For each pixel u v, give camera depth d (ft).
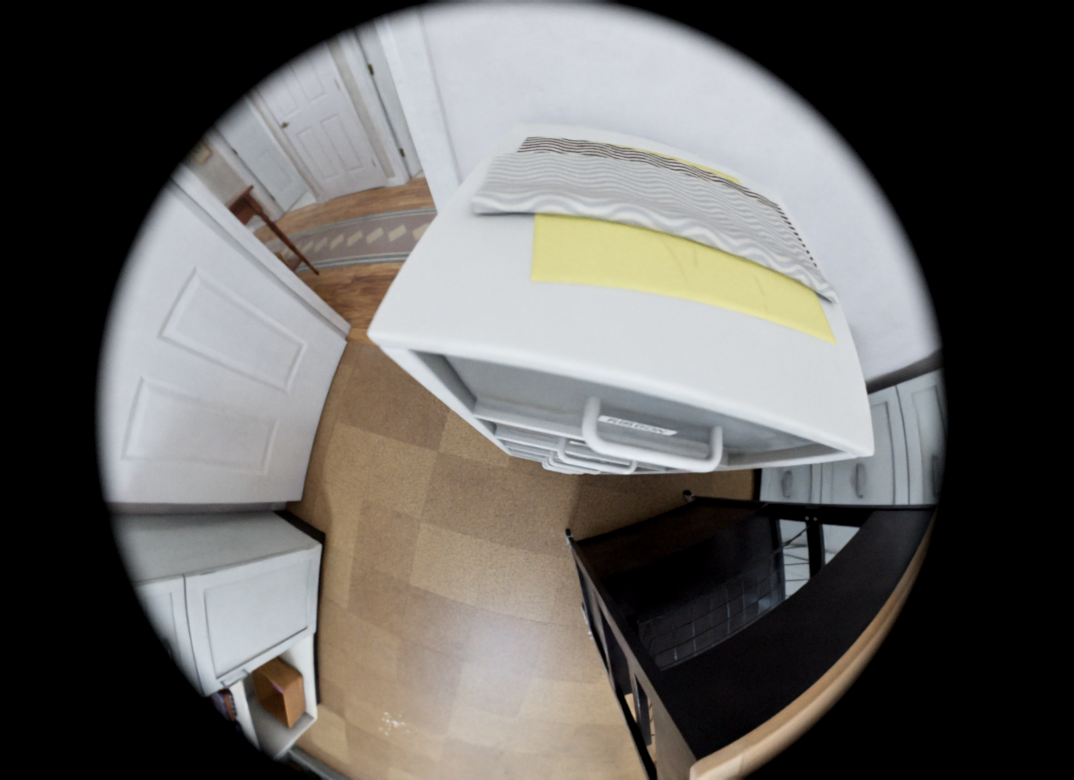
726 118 0.382
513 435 1.371
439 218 0.423
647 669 0.572
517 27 0.256
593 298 0.349
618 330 0.333
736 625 1.229
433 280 0.373
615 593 1.416
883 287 0.493
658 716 0.419
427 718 2.123
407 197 4.925
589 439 0.489
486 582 2.761
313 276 4.372
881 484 0.870
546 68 0.409
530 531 2.910
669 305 0.343
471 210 0.424
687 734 0.265
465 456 3.177
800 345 0.319
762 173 0.506
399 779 1.542
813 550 0.953
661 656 1.239
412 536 2.937
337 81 1.869
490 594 2.718
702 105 0.379
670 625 1.308
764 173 0.501
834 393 0.290
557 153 0.484
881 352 0.819
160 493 0.933
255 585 1.487
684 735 0.266
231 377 1.771
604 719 2.049
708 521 1.818
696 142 0.534
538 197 0.372
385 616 2.635
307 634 2.074
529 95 0.530
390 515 3.013
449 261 0.383
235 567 1.285
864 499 1.016
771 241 0.383
